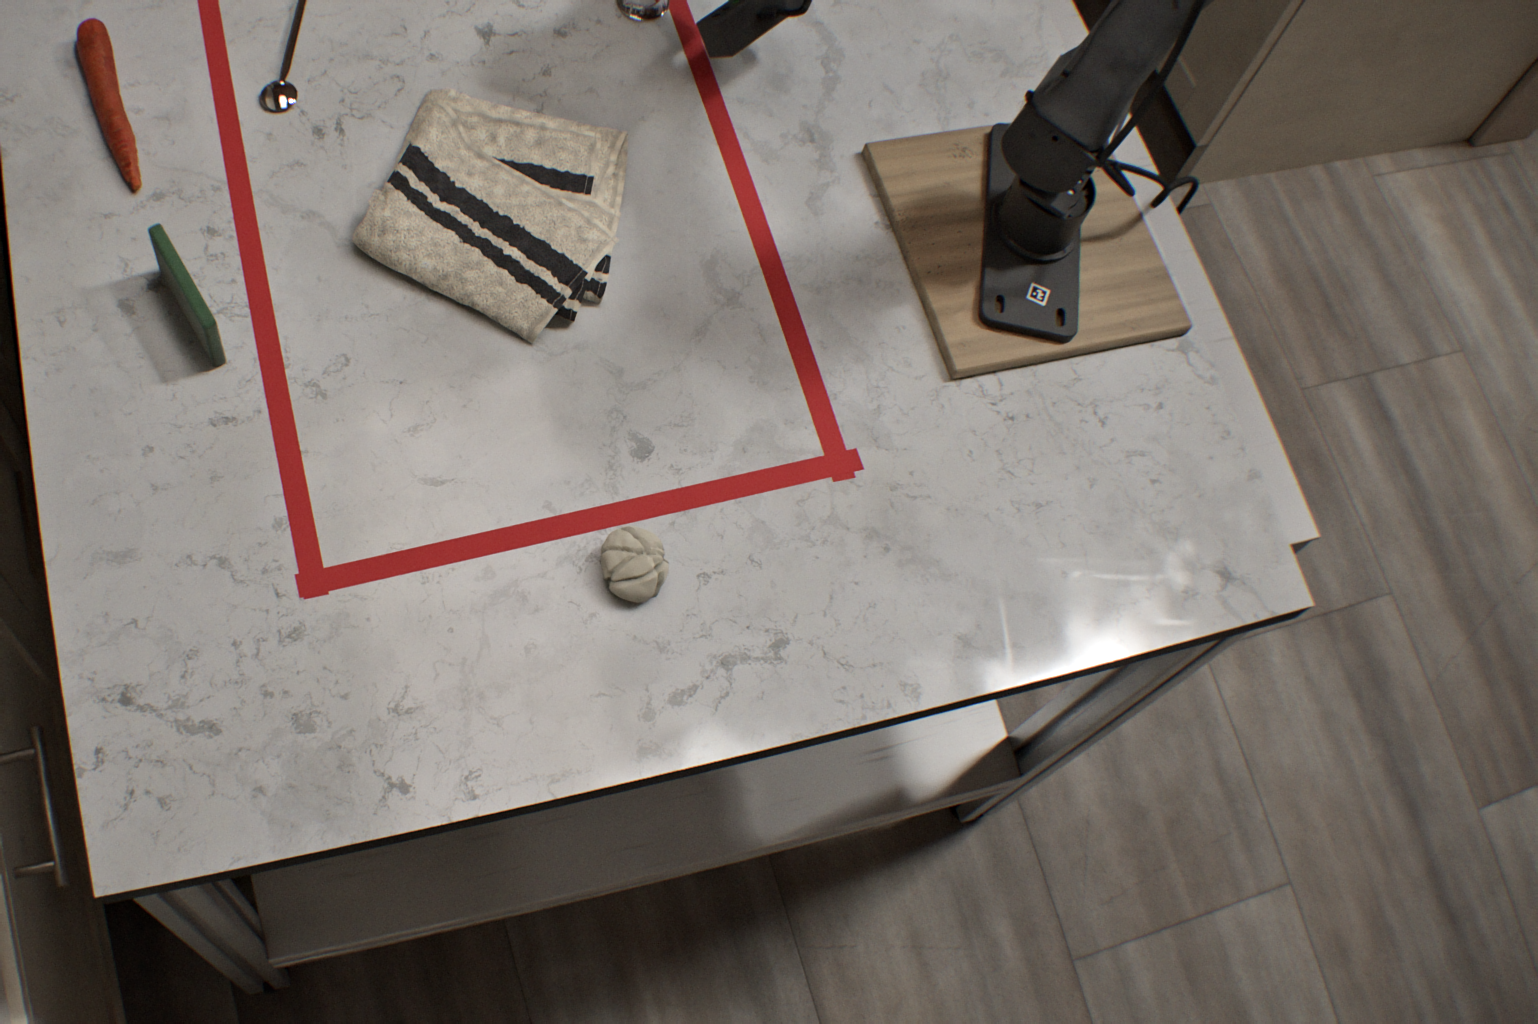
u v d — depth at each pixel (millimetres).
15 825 1308
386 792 1011
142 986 1657
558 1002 1679
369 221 1142
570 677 1048
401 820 1004
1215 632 1086
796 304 1168
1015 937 1731
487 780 1018
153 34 1235
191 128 1201
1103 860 1770
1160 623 1086
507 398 1125
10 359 1780
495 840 1509
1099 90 997
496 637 1055
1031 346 1152
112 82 1191
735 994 1692
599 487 1102
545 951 1700
